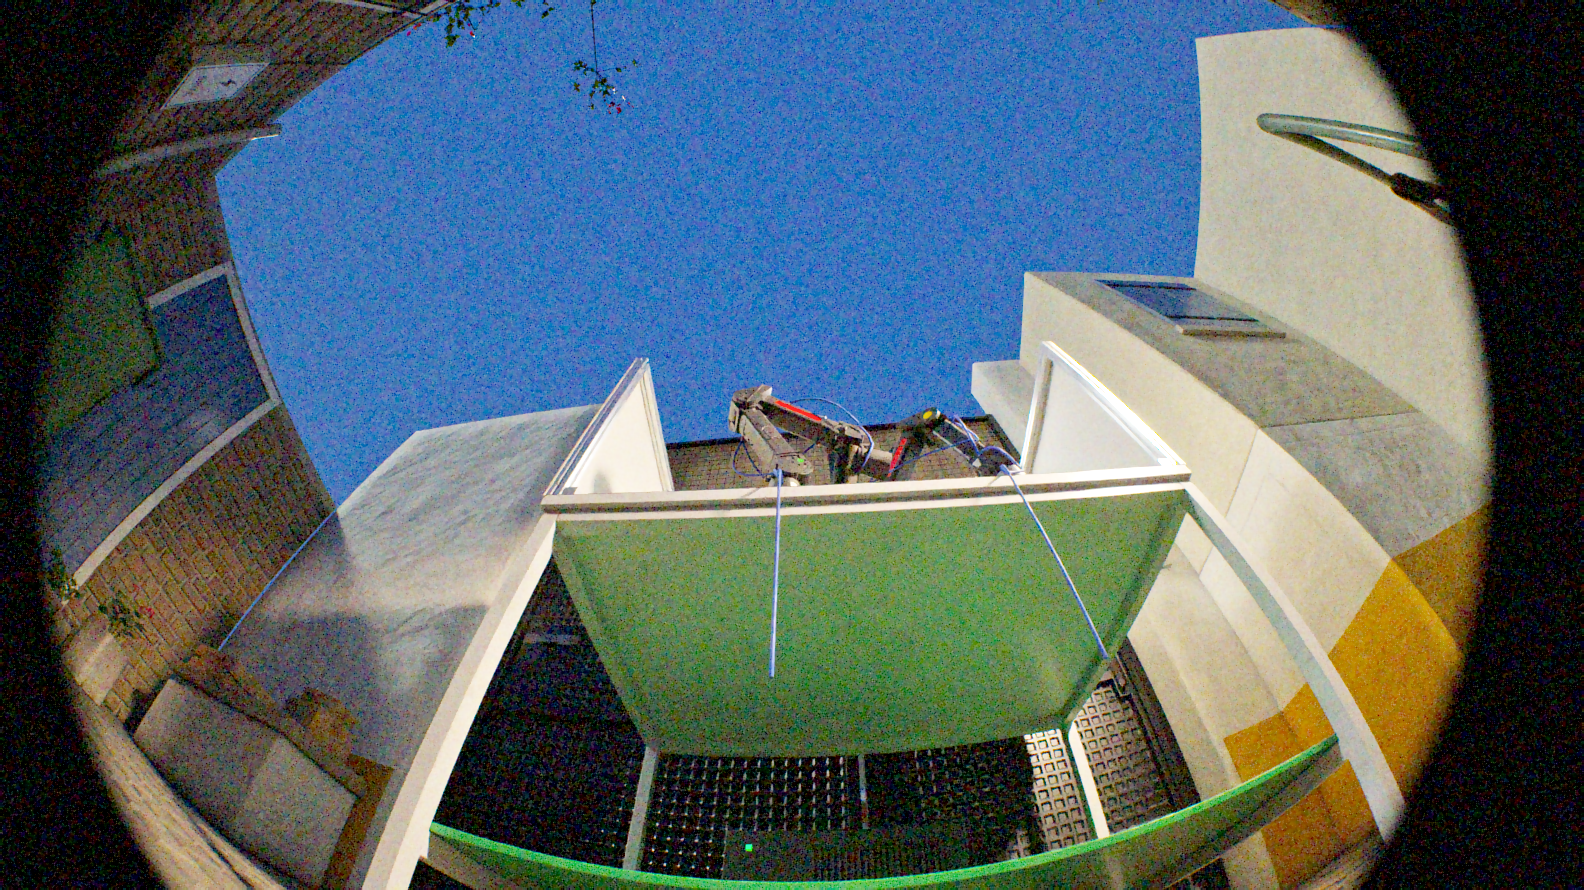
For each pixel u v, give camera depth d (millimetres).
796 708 1177
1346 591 726
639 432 1475
